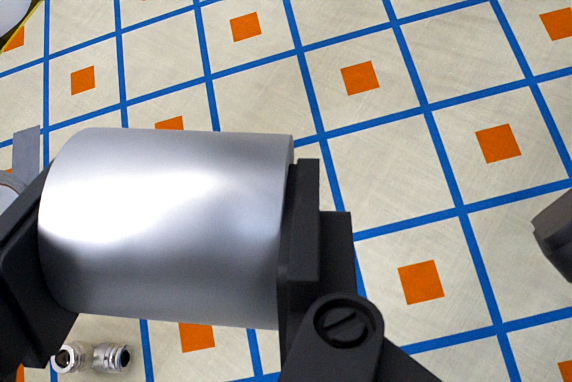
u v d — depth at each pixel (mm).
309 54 379
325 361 59
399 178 332
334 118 357
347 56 371
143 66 413
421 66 355
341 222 92
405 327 301
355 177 339
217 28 408
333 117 357
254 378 311
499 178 317
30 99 431
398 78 356
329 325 64
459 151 328
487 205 313
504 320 289
